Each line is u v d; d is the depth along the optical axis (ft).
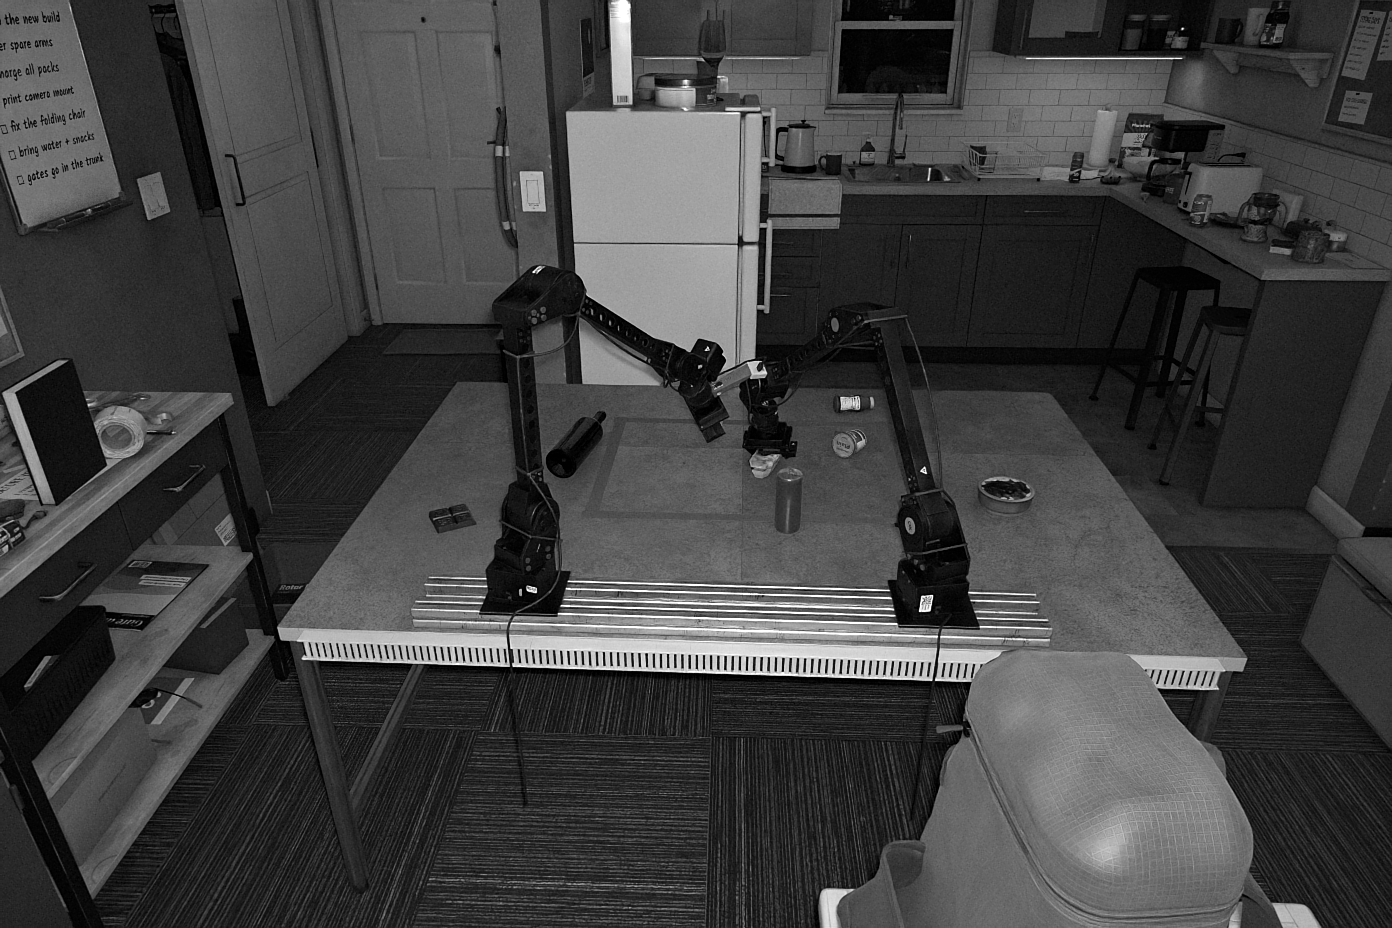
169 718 7.426
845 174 15.056
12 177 7.129
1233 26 12.717
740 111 8.753
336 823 6.275
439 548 6.256
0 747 5.277
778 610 5.401
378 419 13.835
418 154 16.304
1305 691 8.452
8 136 7.083
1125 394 14.596
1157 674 5.179
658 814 7.216
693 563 6.085
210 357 9.951
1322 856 6.851
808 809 7.256
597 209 9.209
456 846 6.952
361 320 17.223
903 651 5.290
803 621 5.313
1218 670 5.140
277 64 14.101
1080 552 6.191
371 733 8.008
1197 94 14.278
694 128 8.824
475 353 16.223
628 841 6.989
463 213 16.732
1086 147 15.744
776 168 15.646
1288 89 11.944
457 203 16.673
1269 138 12.303
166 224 9.136
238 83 12.996
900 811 7.236
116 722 6.685
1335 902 6.507
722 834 7.044
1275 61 12.144
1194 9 14.281
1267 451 11.075
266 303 13.906
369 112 15.987
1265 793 7.387
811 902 6.519
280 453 12.833
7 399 5.507
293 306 14.745
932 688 5.224
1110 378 15.192
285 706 8.312
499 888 6.627
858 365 15.744
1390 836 7.011
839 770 7.616
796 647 5.324
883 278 15.015
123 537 6.260
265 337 13.859
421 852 6.905
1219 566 10.274
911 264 14.893
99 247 8.171
